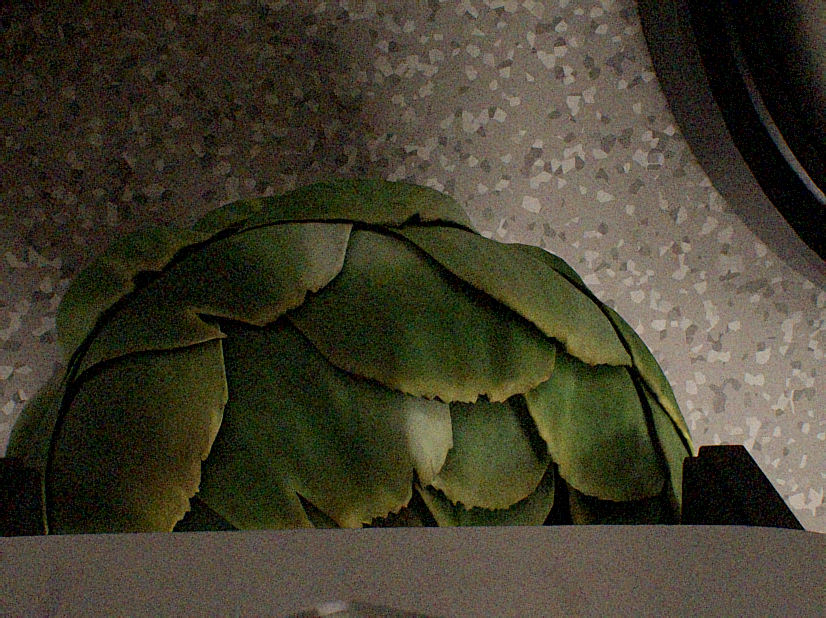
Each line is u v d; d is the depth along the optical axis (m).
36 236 0.321
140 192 0.324
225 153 0.326
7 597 0.129
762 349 0.359
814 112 0.303
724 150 0.325
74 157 0.320
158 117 0.322
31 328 0.324
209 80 0.323
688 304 0.353
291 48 0.325
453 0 0.330
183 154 0.324
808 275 0.347
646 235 0.348
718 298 0.355
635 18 0.339
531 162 0.340
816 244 0.333
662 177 0.347
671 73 0.332
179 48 0.320
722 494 0.193
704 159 0.341
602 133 0.342
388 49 0.329
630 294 0.350
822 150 0.312
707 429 0.360
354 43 0.327
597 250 0.347
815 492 0.369
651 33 0.334
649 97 0.343
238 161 0.327
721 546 0.139
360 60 0.328
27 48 0.314
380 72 0.330
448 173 0.336
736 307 0.356
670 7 0.320
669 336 0.354
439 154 0.335
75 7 0.314
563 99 0.339
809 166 0.325
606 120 0.342
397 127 0.332
